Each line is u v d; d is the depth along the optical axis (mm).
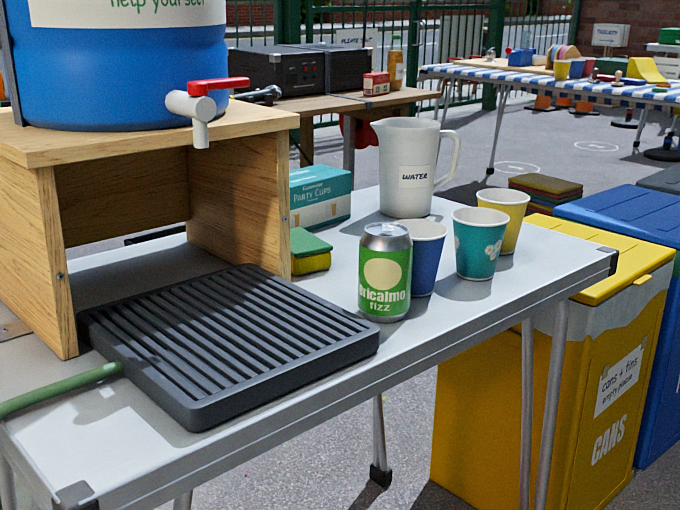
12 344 799
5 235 816
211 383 715
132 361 707
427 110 5941
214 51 798
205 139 738
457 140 1250
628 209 1720
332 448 1778
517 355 1386
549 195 3555
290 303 843
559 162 4710
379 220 1237
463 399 1523
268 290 875
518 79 3343
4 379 729
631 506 1595
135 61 727
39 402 677
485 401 1478
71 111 737
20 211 750
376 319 858
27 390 710
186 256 1062
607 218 1650
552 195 3542
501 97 4207
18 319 858
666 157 4759
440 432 1601
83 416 669
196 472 630
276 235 927
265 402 690
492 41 6313
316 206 1174
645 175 4416
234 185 976
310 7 4812
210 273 923
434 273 927
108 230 1005
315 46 2600
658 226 1600
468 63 3771
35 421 661
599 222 1644
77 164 947
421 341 818
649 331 1481
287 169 901
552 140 5381
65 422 660
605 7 7106
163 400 667
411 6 5468
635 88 3038
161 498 612
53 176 699
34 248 743
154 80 742
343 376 744
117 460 609
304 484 1649
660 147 5200
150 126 760
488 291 956
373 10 5214
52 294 735
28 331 821
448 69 3648
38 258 741
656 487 1657
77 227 972
